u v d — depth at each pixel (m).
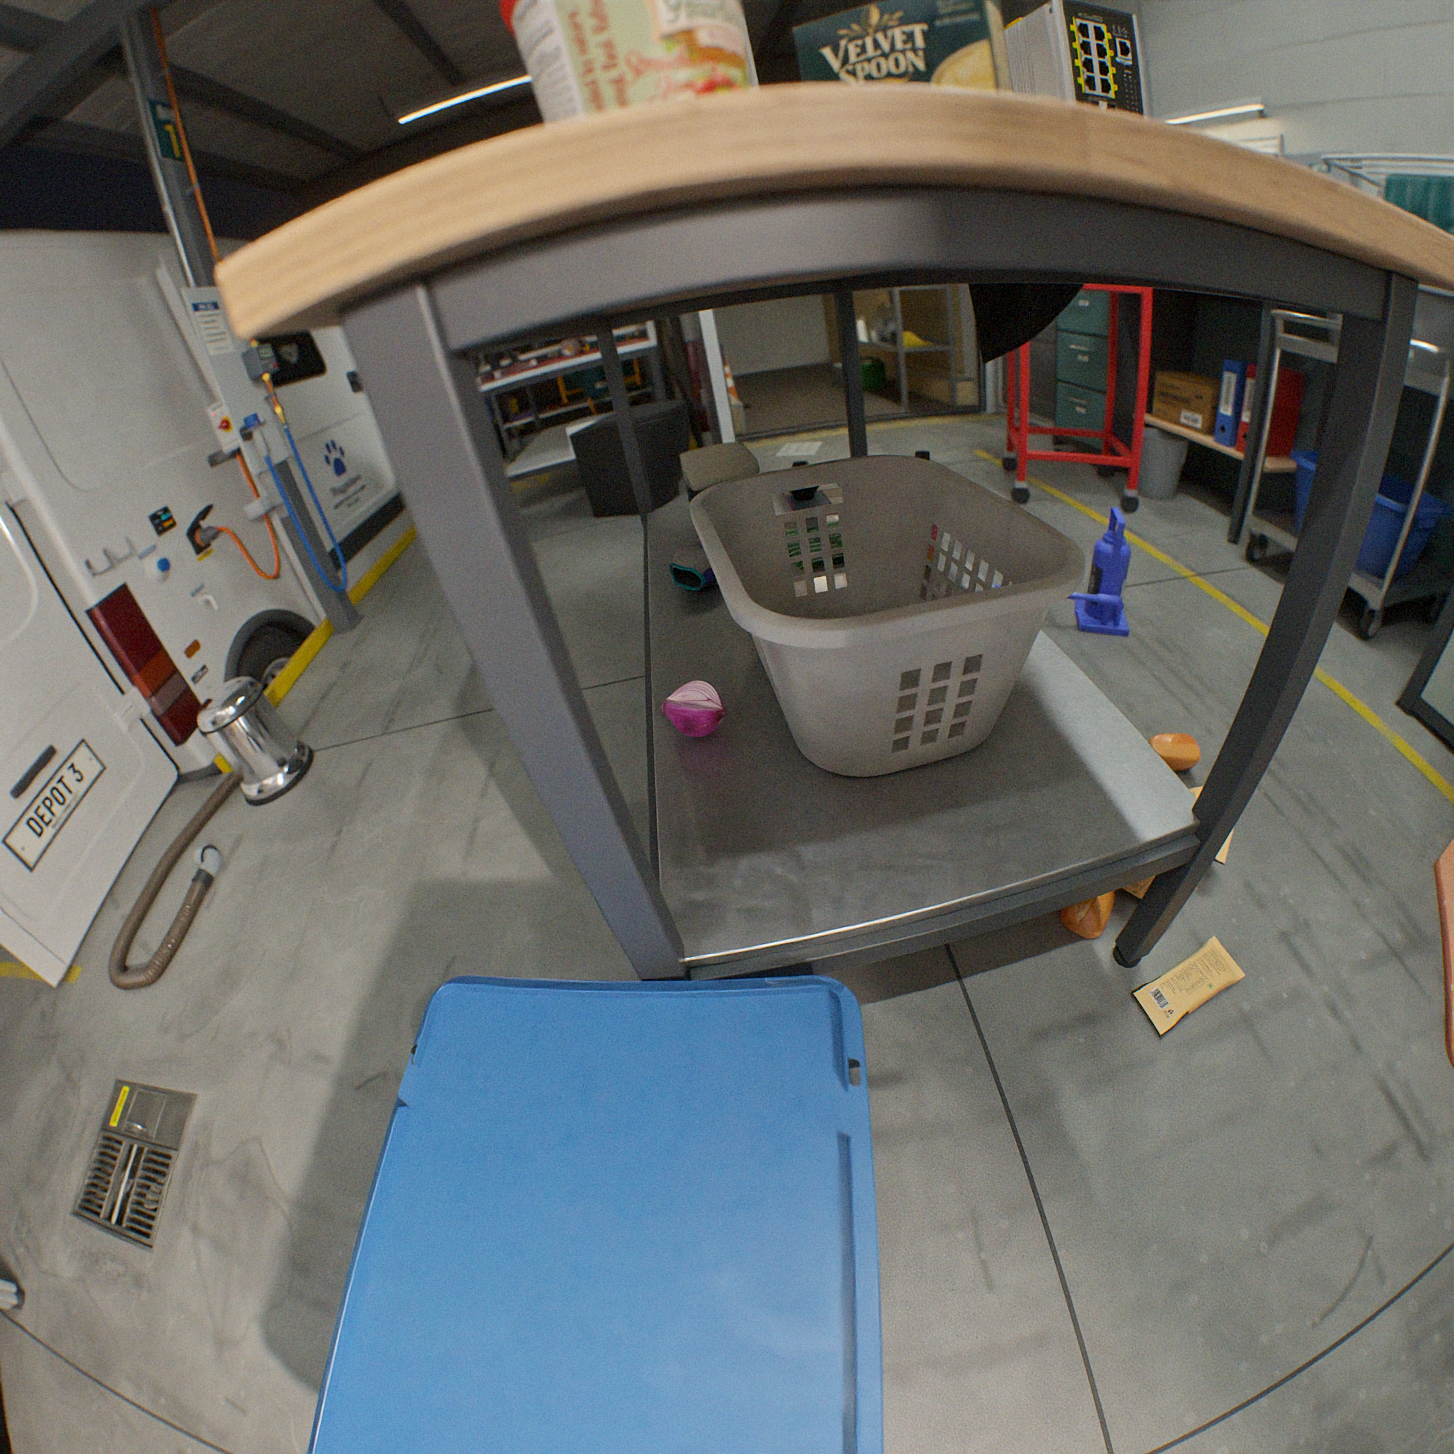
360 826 1.197
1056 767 0.599
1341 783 0.749
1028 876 0.504
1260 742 0.396
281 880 1.098
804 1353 0.238
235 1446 0.264
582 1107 0.399
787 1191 0.328
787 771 0.680
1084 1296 0.373
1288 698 0.365
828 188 0.176
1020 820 0.556
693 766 0.716
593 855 0.381
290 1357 0.383
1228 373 1.373
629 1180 0.350
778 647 0.536
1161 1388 0.261
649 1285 0.287
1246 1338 0.261
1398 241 0.122
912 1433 0.309
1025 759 0.618
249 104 1.595
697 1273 0.291
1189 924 0.674
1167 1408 0.242
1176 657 1.130
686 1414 0.214
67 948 0.941
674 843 0.626
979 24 0.142
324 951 0.932
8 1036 0.763
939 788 0.614
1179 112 1.103
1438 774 0.666
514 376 2.456
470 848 1.090
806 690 0.560
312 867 1.116
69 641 1.137
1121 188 0.145
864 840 0.582
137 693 1.391
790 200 0.175
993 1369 0.342
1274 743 0.399
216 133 1.740
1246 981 0.578
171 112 0.879
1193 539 1.559
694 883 0.580
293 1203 0.562
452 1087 0.421
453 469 0.225
